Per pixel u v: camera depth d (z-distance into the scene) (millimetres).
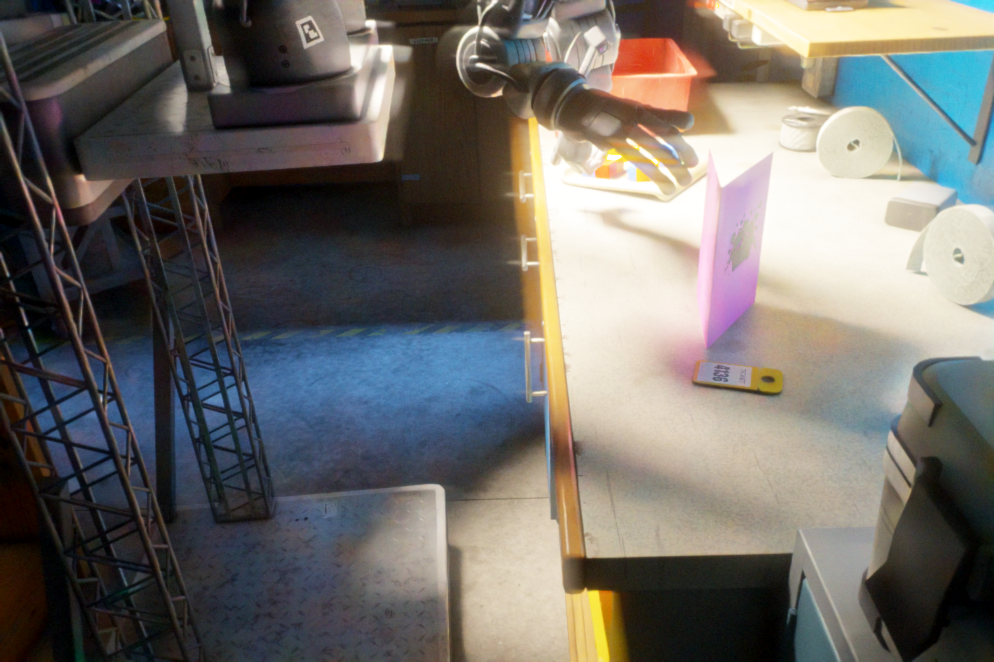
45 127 870
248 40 862
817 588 538
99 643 1158
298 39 864
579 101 807
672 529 627
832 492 655
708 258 851
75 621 1169
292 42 863
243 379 1623
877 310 908
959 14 1087
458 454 2188
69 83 887
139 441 2302
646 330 892
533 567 1825
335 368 2596
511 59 829
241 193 4024
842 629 498
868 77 1476
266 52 865
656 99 1466
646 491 666
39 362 995
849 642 490
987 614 358
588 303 953
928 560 381
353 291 3067
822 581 531
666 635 652
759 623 644
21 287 3227
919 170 1292
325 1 914
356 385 2504
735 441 717
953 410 399
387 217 3707
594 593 978
